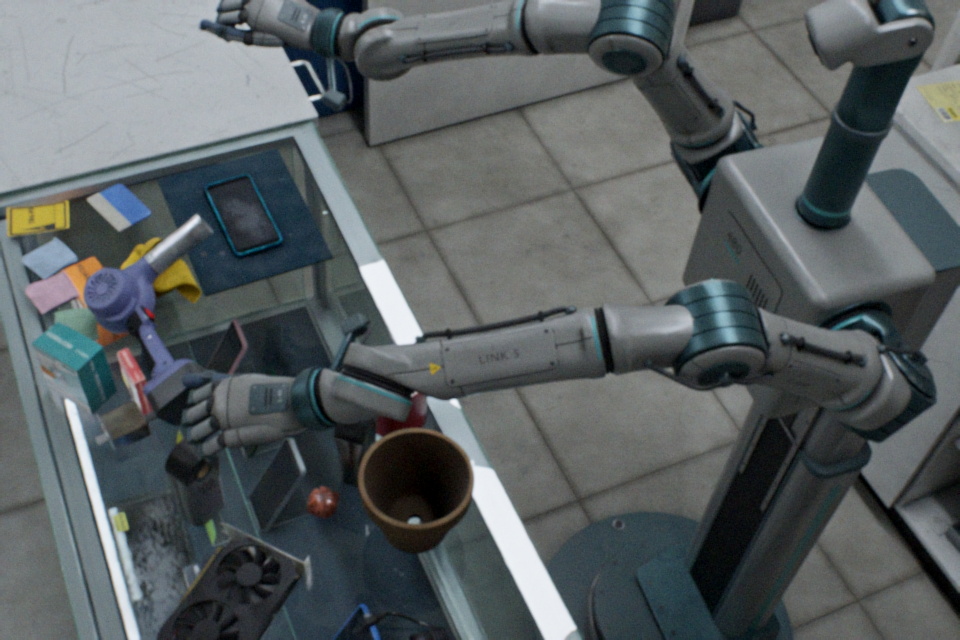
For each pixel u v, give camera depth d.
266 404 1.147
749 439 1.905
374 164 3.210
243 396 1.155
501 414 2.695
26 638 2.284
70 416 2.034
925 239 1.413
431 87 3.178
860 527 2.557
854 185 1.284
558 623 1.370
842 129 1.230
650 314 1.090
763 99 3.492
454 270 2.975
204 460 1.324
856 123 1.217
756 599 2.077
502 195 3.161
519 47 1.332
